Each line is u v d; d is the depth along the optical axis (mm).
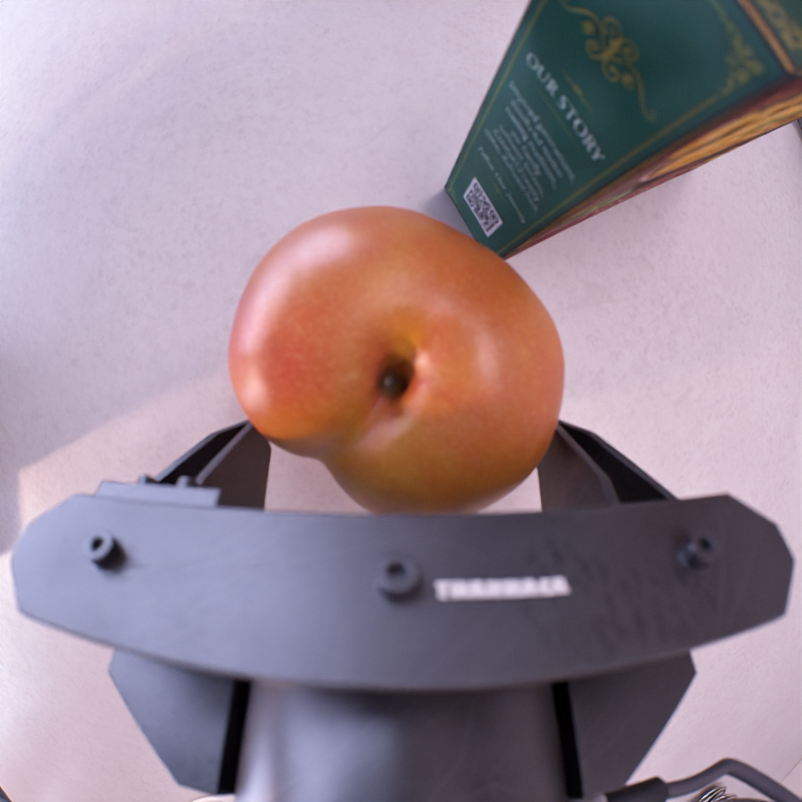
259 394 81
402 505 91
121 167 132
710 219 150
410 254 76
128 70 124
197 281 142
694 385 161
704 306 156
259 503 112
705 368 160
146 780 184
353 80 134
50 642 163
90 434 148
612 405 159
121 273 139
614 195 83
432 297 77
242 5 123
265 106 133
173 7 119
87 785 187
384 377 90
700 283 154
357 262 74
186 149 134
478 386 79
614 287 152
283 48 129
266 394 80
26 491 149
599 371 157
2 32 103
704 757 219
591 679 56
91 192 132
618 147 54
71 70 119
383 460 87
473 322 78
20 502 150
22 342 139
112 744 177
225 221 140
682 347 158
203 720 50
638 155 51
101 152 130
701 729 207
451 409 81
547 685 53
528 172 85
